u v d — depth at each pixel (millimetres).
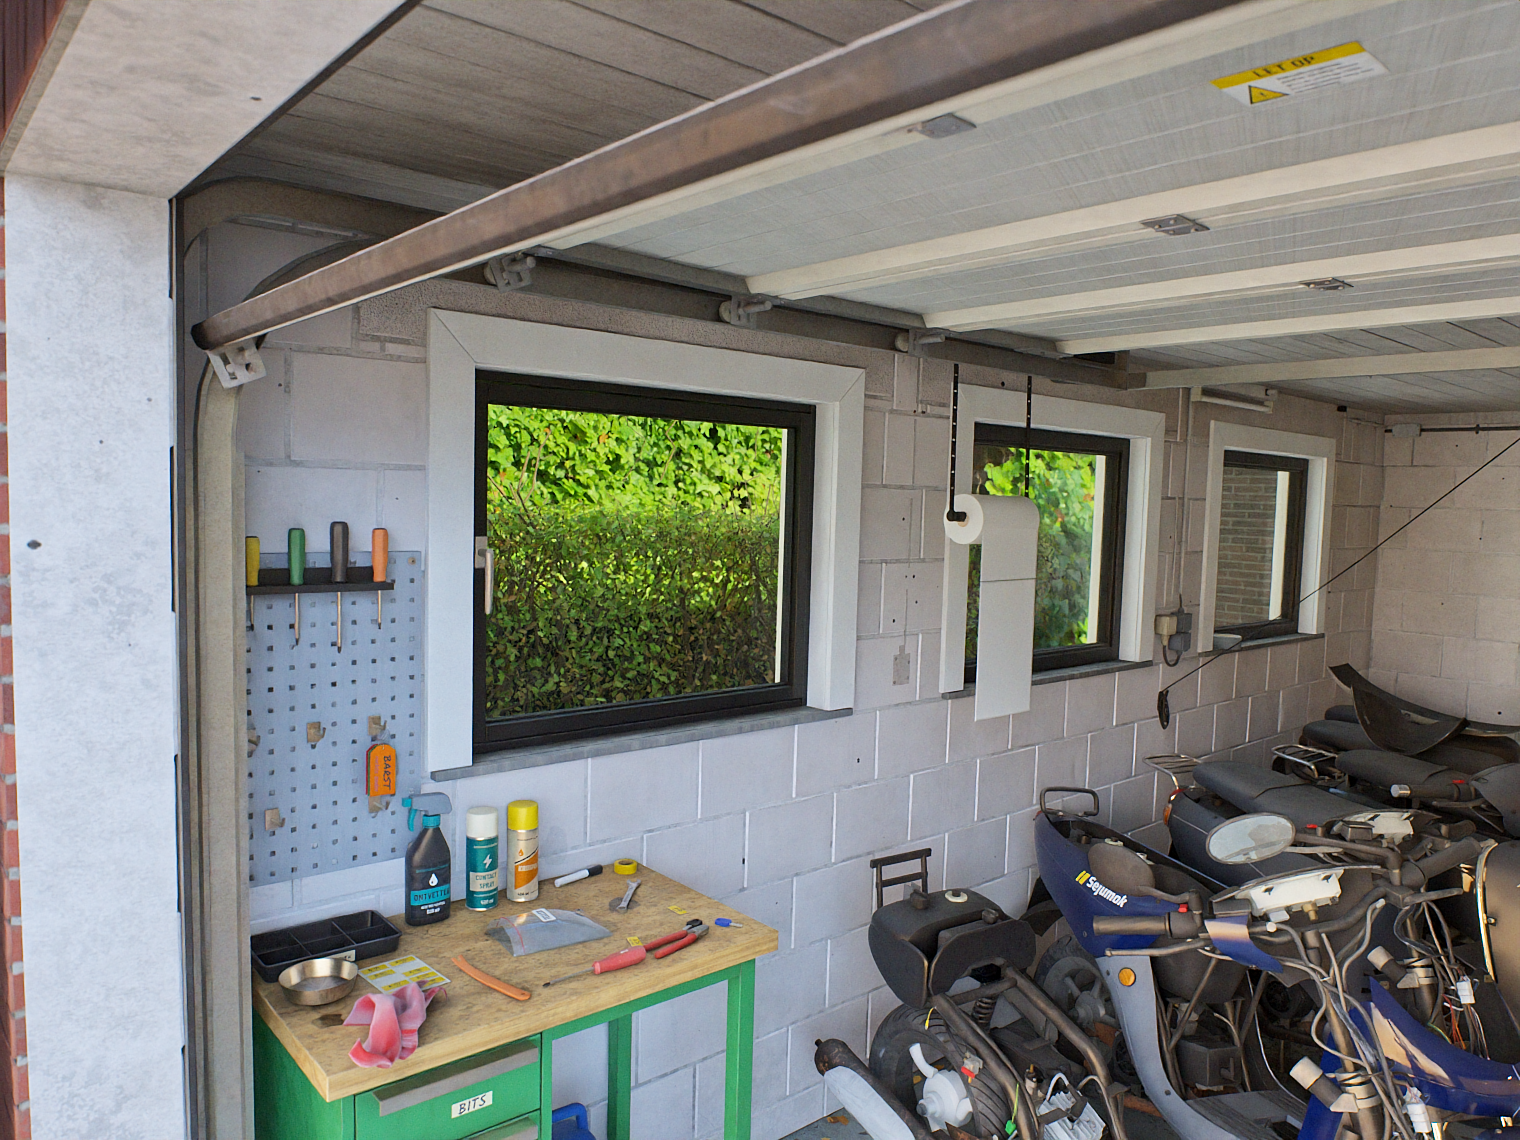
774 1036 2847
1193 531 4149
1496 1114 2061
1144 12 406
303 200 1629
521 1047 1745
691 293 2086
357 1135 1589
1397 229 1560
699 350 2490
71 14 836
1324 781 3888
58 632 1346
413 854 2054
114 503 1377
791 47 1193
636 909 2183
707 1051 2695
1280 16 862
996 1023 3523
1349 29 933
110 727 1392
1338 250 1700
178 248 1403
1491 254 1594
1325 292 2030
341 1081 1536
